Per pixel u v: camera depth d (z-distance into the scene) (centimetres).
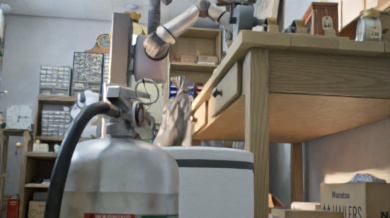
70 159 54.6
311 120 178.1
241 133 221.8
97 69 517.7
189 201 94.0
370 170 188.8
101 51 524.8
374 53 130.5
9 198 449.3
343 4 221.5
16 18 542.1
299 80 129.3
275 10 308.7
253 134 123.7
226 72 155.0
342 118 171.7
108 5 509.8
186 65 529.4
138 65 232.9
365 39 139.4
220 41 536.3
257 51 127.7
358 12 205.8
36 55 538.3
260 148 123.4
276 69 128.9
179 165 95.5
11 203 448.8
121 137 68.2
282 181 299.1
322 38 127.1
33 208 461.9
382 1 183.8
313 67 130.5
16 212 448.2
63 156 54.1
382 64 133.5
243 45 126.2
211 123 192.1
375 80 132.4
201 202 94.1
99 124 391.2
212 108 178.5
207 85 180.8
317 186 242.1
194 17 226.5
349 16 214.5
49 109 530.4
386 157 177.3
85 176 60.5
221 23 228.5
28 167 468.2
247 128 126.0
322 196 157.8
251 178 102.9
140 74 234.0
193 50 560.8
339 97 135.1
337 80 130.8
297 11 286.1
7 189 510.3
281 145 304.6
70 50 544.6
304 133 216.3
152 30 241.8
